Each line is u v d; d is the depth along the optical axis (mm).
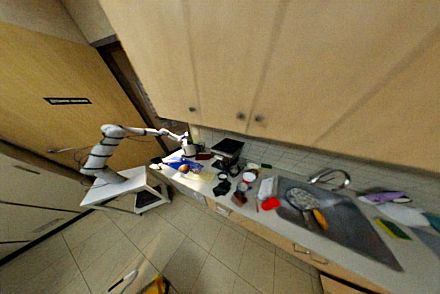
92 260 829
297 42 235
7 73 634
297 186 820
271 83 309
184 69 400
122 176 822
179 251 902
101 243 923
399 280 367
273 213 559
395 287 353
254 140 819
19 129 727
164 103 601
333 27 202
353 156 579
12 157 632
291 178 812
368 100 248
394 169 535
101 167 646
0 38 588
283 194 826
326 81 256
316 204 681
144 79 536
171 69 426
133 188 778
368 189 677
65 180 858
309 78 266
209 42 307
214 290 731
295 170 848
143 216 1140
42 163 794
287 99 319
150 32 361
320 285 774
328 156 643
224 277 785
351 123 291
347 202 675
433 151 258
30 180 716
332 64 234
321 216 645
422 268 397
